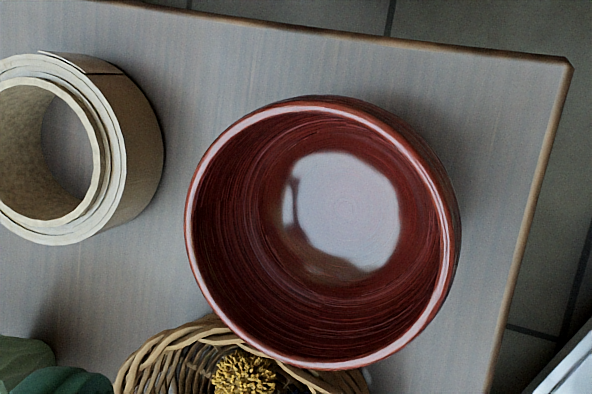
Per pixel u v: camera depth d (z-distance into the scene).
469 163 0.301
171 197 0.363
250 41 0.327
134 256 0.381
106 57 0.359
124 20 0.350
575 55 0.980
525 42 1.000
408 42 0.303
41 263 0.407
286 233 0.318
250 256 0.307
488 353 0.317
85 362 0.411
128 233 0.379
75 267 0.398
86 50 0.363
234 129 0.251
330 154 0.303
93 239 0.389
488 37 1.016
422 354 0.329
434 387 0.330
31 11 0.370
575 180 1.015
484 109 0.294
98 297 0.396
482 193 0.302
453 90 0.297
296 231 0.318
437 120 0.302
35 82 0.321
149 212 0.371
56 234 0.344
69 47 0.366
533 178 0.293
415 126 0.306
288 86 0.325
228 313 0.272
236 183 0.297
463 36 1.029
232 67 0.333
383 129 0.230
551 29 0.984
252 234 0.311
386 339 0.257
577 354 0.932
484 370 0.319
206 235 0.282
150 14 0.344
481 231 0.305
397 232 0.300
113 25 0.353
